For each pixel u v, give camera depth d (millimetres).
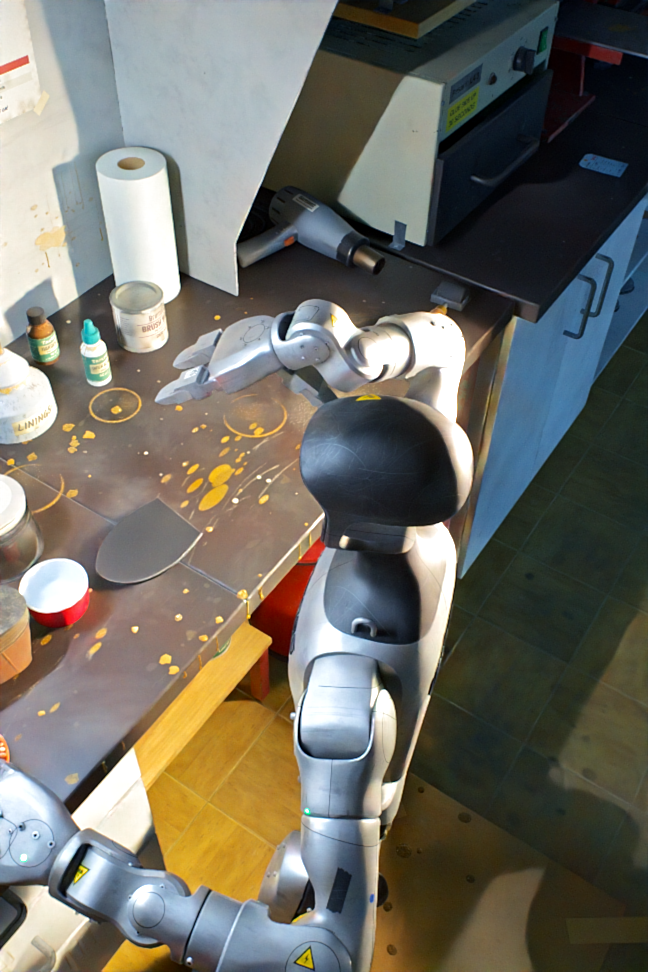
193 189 1445
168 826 1835
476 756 1954
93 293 1538
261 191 1779
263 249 1588
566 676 2094
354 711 765
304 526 1199
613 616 2211
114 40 1349
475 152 1610
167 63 1318
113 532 1177
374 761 753
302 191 1621
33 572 1074
